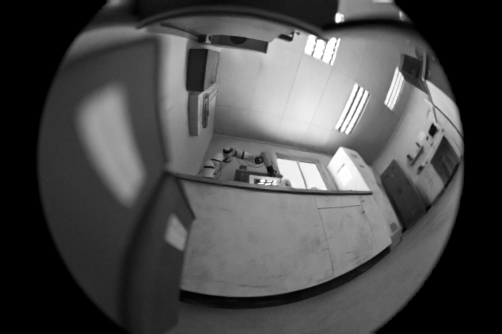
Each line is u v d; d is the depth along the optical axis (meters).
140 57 0.084
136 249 0.148
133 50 0.067
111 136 0.084
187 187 0.917
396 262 0.268
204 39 0.678
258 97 2.084
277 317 0.269
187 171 1.263
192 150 1.348
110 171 0.088
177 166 0.980
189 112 1.034
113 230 0.084
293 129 2.492
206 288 0.450
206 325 0.171
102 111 0.063
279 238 0.764
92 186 0.061
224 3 0.159
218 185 0.996
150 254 0.166
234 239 0.715
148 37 0.081
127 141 0.114
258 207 0.921
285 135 2.586
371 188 1.362
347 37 0.155
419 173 1.240
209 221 0.769
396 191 1.844
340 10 0.777
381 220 0.937
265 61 1.673
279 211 0.924
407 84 1.265
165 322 0.086
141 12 0.104
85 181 0.051
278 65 1.709
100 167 0.073
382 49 1.019
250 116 2.320
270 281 0.539
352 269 0.579
